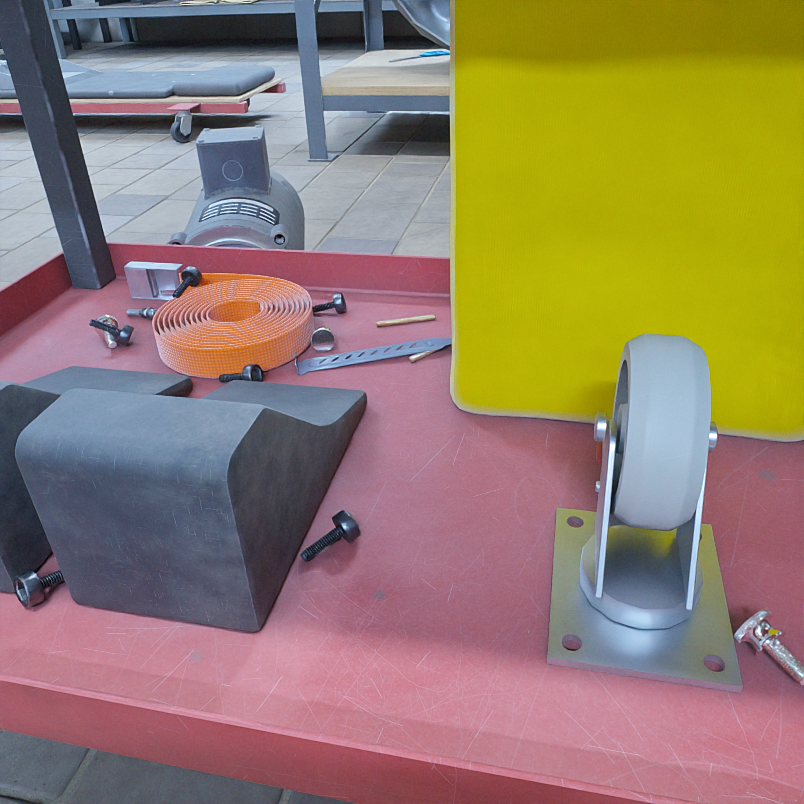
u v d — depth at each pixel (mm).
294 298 596
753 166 372
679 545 348
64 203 644
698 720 293
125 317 633
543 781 239
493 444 457
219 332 545
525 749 286
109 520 316
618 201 398
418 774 252
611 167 388
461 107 382
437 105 1457
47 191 641
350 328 599
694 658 313
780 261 394
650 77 356
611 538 357
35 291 643
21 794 415
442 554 377
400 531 393
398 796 262
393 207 1282
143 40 3768
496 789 246
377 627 339
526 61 363
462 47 366
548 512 401
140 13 3054
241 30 3636
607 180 392
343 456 452
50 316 641
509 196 404
